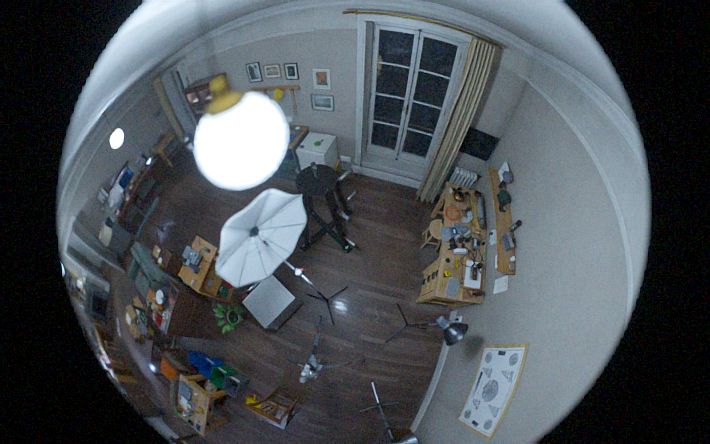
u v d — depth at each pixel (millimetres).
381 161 3253
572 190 710
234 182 430
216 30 1409
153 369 1119
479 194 2316
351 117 2596
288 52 1877
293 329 2148
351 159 3306
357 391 1695
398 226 2970
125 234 2415
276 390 1551
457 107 1740
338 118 2670
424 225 2978
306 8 1296
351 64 1907
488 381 846
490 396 690
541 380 366
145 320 1575
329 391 1686
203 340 1852
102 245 1637
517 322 957
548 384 283
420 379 1750
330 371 1855
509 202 1643
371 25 1444
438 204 2739
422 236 2878
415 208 3144
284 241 1426
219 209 3104
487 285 1654
